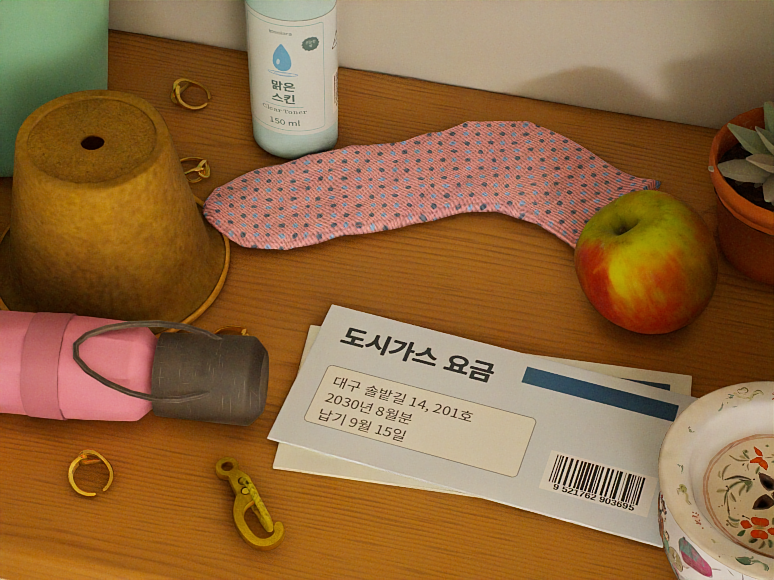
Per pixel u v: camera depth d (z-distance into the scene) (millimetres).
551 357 909
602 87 1035
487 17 1018
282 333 921
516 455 863
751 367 908
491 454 864
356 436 870
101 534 833
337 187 983
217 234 964
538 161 1001
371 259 958
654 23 994
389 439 869
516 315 931
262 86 977
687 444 775
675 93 1026
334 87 983
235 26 1069
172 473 858
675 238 879
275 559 824
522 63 1037
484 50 1036
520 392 891
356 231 965
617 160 1015
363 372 899
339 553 827
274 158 1012
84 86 971
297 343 916
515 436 871
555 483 852
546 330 924
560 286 946
